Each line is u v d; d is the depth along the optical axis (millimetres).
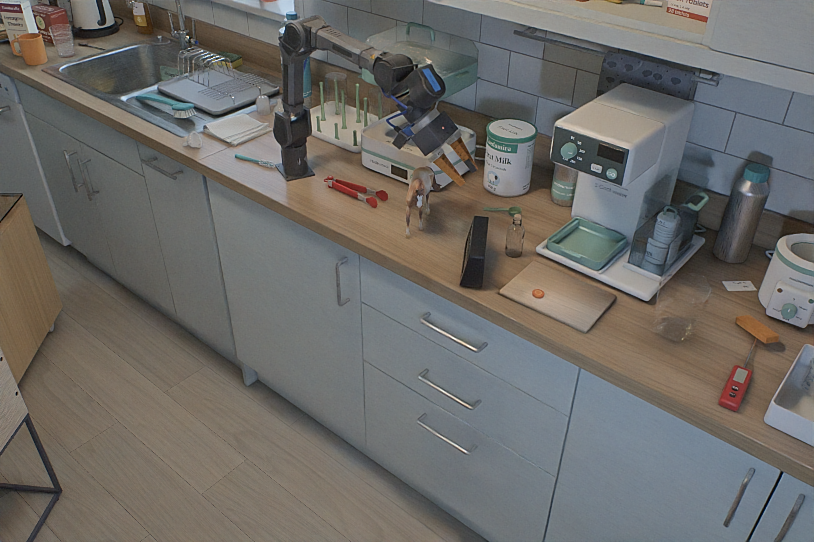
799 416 1180
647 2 1408
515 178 1815
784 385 1289
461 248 1654
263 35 2524
